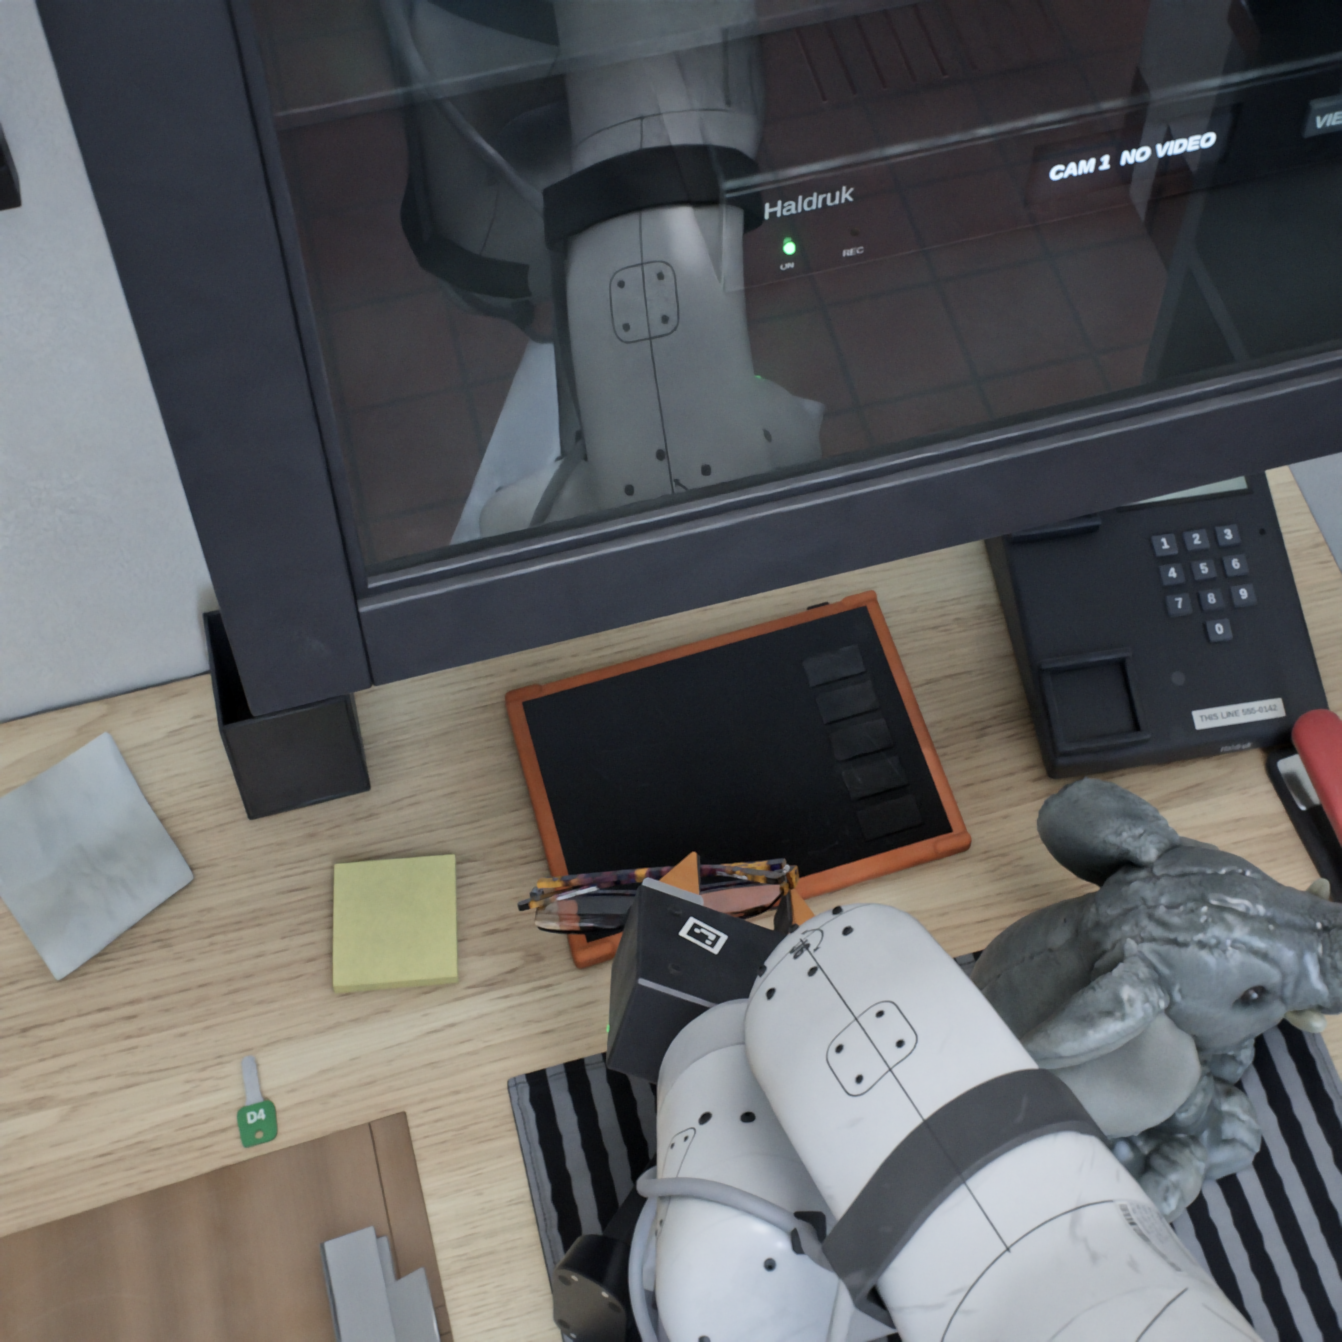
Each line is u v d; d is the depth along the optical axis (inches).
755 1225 26.93
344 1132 45.44
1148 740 49.38
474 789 50.10
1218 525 51.89
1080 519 51.35
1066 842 42.07
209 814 49.73
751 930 34.91
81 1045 46.62
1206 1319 20.56
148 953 47.81
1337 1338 43.21
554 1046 46.63
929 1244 22.64
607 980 47.47
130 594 48.93
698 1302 27.15
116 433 44.58
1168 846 40.50
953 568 53.56
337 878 48.43
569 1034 46.78
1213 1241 44.29
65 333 41.94
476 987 47.38
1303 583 53.33
